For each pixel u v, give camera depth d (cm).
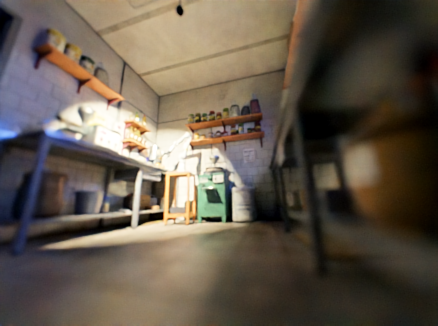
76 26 211.6
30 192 112.5
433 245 35.4
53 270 77.7
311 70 68.9
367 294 52.3
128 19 222.6
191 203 301.3
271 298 51.4
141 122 316.5
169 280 64.9
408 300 48.8
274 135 289.1
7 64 148.6
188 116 324.1
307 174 76.4
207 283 61.8
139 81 321.0
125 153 271.9
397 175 44.5
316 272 68.4
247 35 247.9
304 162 78.0
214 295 53.7
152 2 204.5
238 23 230.9
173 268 76.8
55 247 120.6
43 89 172.6
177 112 359.0
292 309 46.0
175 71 312.6
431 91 70.8
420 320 40.7
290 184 263.5
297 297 51.6
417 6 46.7
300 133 81.6
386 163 46.6
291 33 212.8
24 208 109.9
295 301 49.6
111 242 132.3
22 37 160.1
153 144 347.2
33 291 58.9
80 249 113.5
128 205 226.8
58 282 65.4
